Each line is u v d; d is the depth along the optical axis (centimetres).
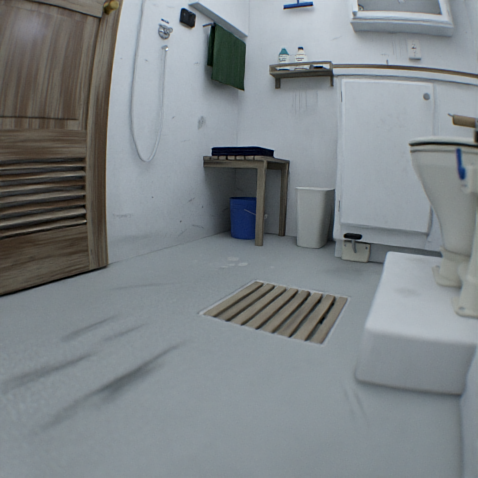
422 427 37.5
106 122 108.3
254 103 193.8
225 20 162.4
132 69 119.5
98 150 107.4
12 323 64.9
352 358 61.9
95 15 90.6
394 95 114.3
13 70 70.2
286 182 186.9
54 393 44.0
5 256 79.1
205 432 41.0
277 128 189.1
